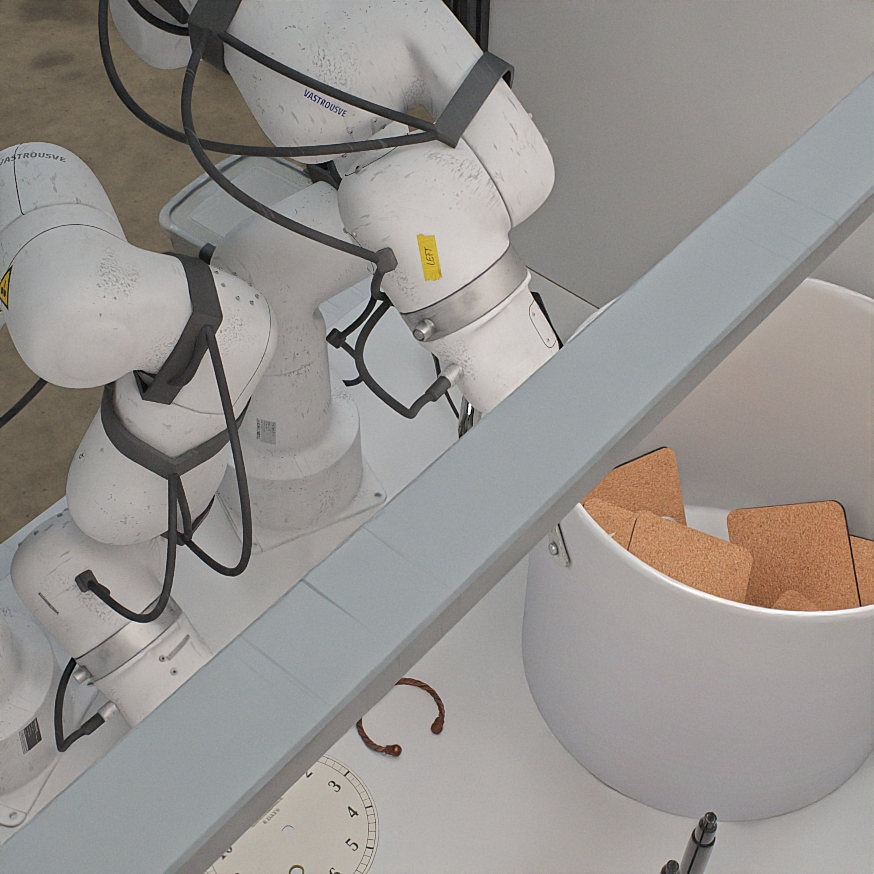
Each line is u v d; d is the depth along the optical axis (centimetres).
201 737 34.2
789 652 80.8
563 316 132.1
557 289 134.5
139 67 280.3
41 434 216.8
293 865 96.4
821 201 47.7
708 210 115.6
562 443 40.5
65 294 73.2
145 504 85.8
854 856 97.3
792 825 98.7
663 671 86.0
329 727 34.9
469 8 116.4
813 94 101.6
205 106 272.0
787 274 45.4
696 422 108.2
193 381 80.5
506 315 79.2
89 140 264.8
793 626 78.4
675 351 42.9
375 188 75.4
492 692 105.6
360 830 98.1
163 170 259.1
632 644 86.0
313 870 96.1
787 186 48.2
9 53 283.2
